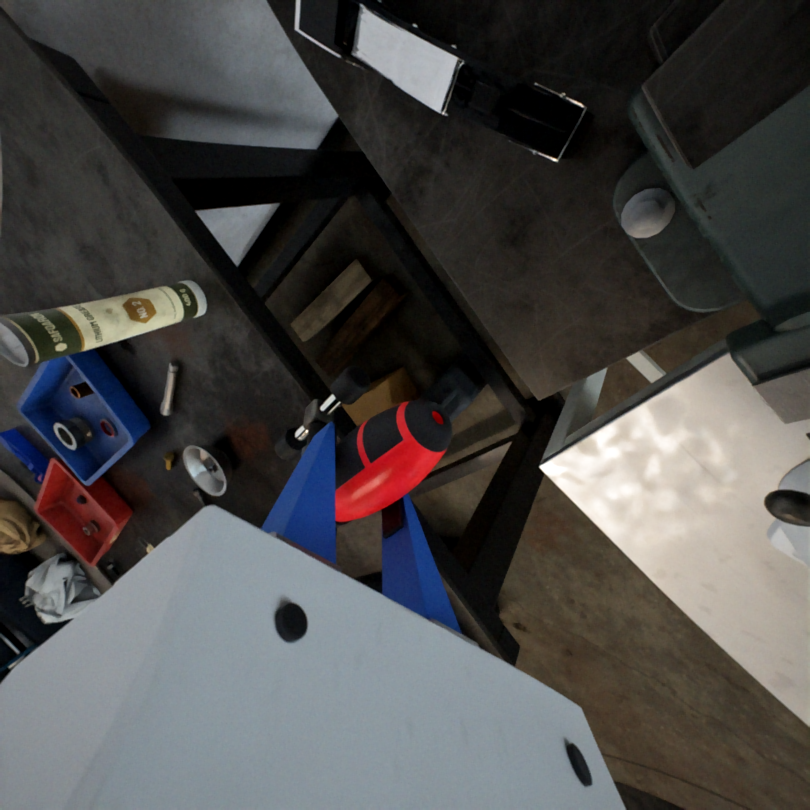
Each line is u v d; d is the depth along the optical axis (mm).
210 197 865
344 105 455
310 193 1119
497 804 90
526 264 433
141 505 1122
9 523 1461
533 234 419
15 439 1261
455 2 380
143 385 875
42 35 738
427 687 93
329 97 459
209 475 865
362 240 1519
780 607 522
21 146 724
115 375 910
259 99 1026
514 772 99
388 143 449
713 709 1640
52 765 58
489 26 375
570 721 130
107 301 575
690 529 527
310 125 1230
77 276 820
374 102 439
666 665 1653
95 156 662
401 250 1286
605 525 578
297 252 1469
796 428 441
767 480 469
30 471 1369
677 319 392
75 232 764
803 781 1604
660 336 404
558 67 363
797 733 1540
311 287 1710
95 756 52
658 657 1655
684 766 1809
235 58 905
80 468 1088
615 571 1586
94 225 733
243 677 65
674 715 1732
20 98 678
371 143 457
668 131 271
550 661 1936
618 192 360
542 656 1947
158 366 821
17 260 882
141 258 713
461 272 467
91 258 776
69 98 635
